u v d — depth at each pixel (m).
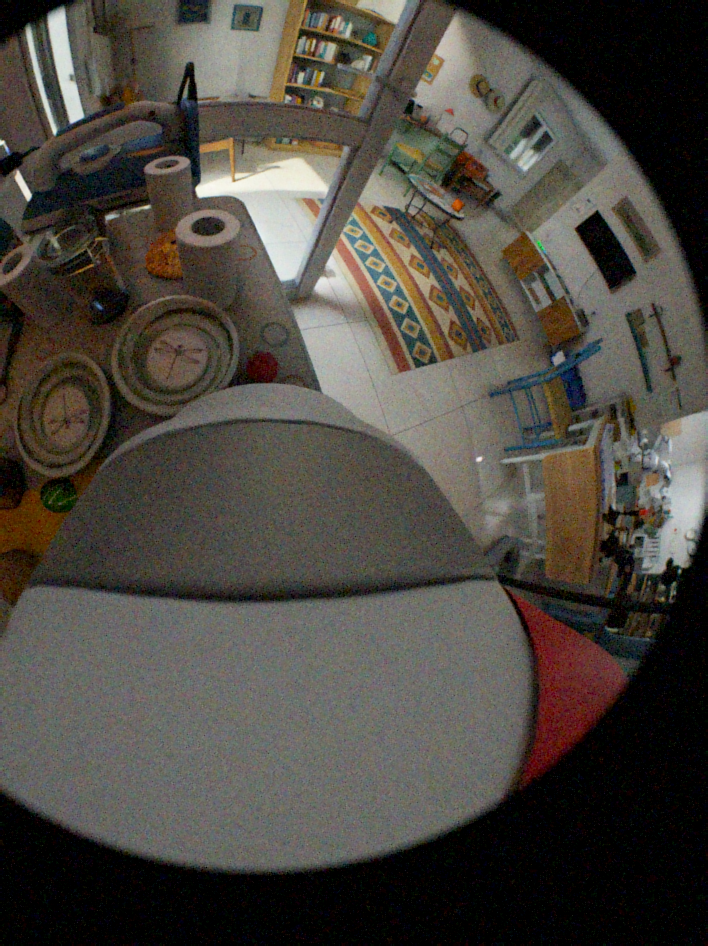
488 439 1.237
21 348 0.181
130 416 0.185
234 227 0.143
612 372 0.892
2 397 0.169
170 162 0.161
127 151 0.174
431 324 1.324
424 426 1.179
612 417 0.888
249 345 0.208
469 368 1.315
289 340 0.213
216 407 0.067
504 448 1.241
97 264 0.131
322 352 1.178
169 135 0.177
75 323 0.193
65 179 0.168
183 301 0.186
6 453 0.161
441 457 1.161
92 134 0.132
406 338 1.267
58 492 0.147
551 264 1.179
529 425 1.342
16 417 0.149
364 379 1.180
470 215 1.944
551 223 1.013
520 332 1.552
